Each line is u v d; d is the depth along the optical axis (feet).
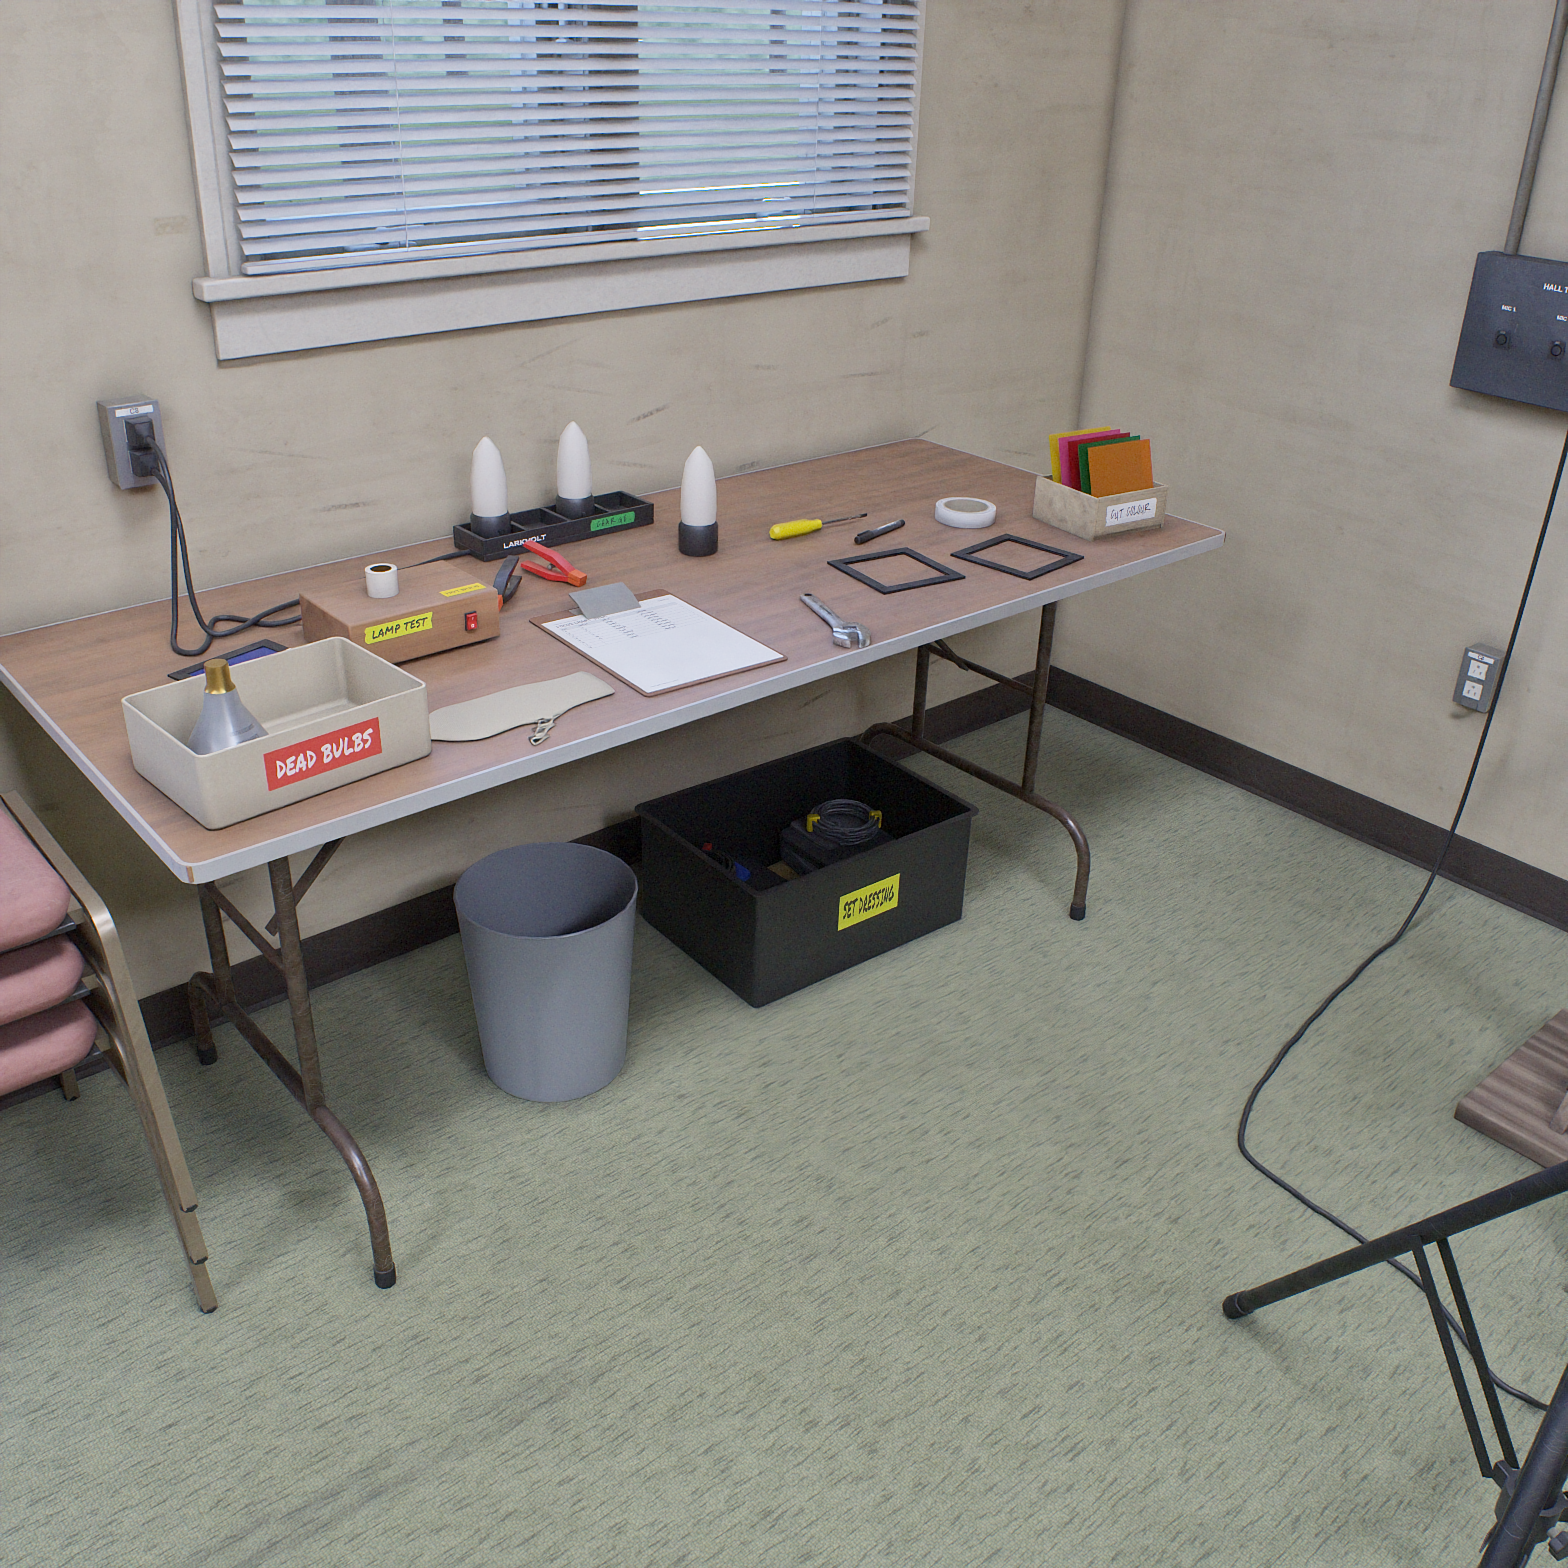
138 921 7.595
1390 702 9.900
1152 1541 5.505
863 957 8.843
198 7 6.102
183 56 6.143
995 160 9.607
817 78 8.263
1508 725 9.308
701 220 8.489
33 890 5.278
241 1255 6.645
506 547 7.630
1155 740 11.521
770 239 8.462
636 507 8.092
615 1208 7.000
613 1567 5.356
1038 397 10.791
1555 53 7.872
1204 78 9.589
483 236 7.633
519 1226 6.874
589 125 7.456
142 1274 6.517
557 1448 5.806
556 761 5.749
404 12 6.611
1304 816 10.657
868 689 10.753
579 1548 5.420
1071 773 11.152
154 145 6.256
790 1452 5.825
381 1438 5.814
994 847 10.134
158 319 6.547
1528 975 8.928
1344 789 10.355
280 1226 6.814
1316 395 9.662
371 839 8.376
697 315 8.508
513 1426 5.891
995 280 10.031
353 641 6.178
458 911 7.277
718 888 8.376
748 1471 5.742
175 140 6.305
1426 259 8.842
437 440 7.710
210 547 7.112
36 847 5.891
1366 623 9.868
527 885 7.941
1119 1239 6.909
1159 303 10.364
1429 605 9.487
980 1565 5.404
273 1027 8.135
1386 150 8.826
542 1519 5.522
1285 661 10.435
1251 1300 6.273
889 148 8.789
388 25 6.614
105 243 6.277
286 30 6.304
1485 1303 6.587
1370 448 9.483
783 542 7.995
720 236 8.226
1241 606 10.583
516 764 5.624
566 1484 5.662
